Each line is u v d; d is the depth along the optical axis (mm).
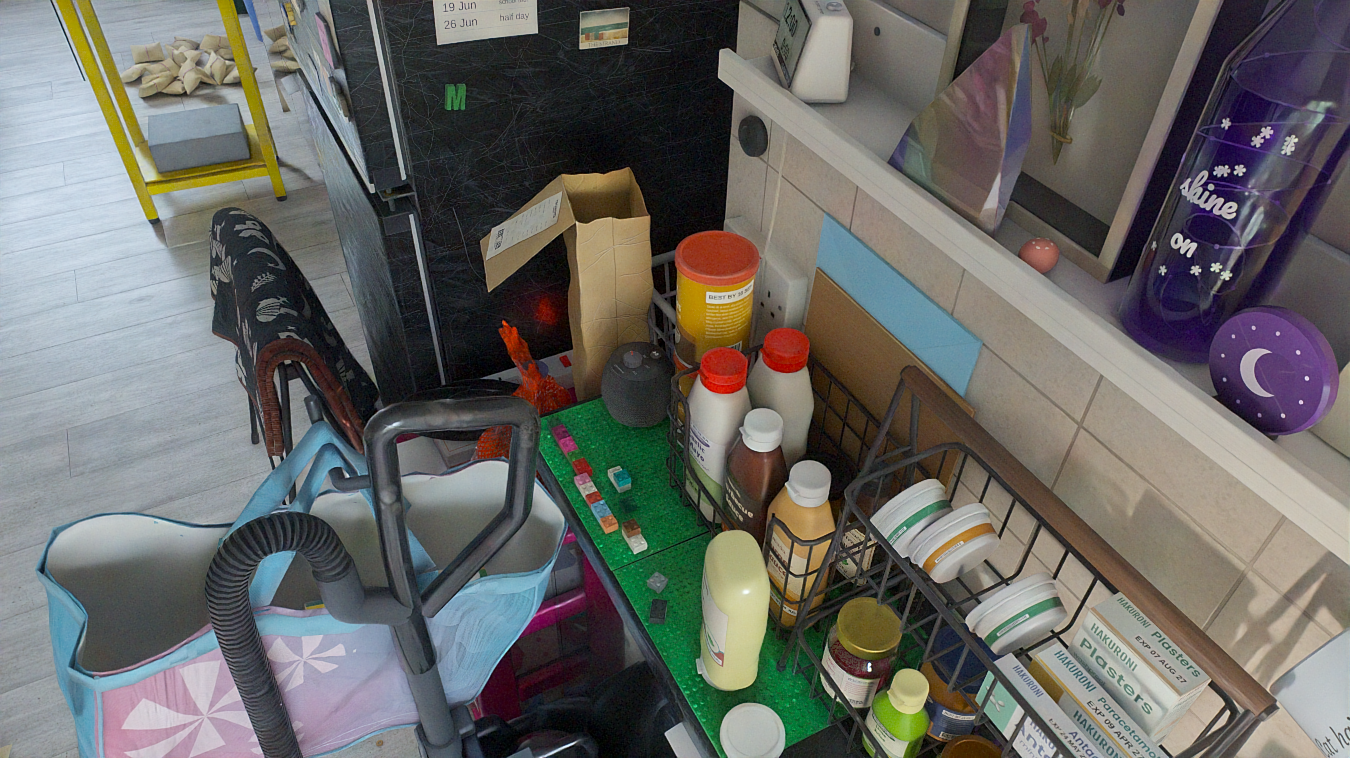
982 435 662
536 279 1634
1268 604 638
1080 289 613
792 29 807
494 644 1125
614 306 1255
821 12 760
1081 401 735
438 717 1052
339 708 1023
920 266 860
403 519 843
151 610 1060
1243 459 499
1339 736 506
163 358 2645
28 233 3095
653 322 1524
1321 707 513
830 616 898
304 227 3154
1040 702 633
